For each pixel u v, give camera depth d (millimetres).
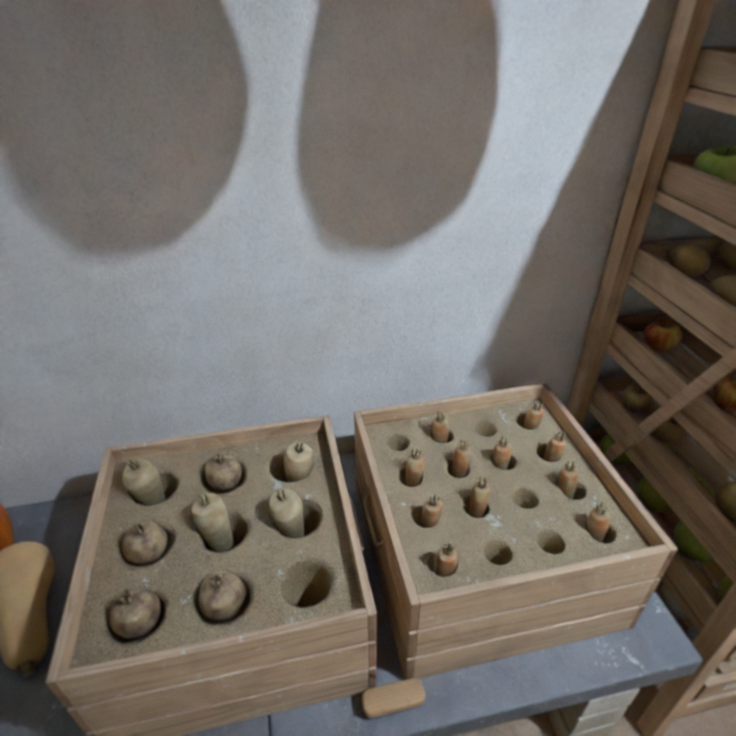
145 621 722
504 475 944
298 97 809
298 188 887
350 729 800
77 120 766
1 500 1133
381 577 963
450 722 807
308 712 819
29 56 713
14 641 850
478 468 958
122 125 782
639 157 959
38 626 879
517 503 941
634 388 1217
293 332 1046
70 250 868
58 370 987
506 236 1022
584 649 892
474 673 863
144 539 808
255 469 960
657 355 1043
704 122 973
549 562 804
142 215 860
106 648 706
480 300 1096
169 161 823
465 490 918
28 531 1090
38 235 844
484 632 810
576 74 876
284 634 693
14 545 951
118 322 957
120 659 666
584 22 833
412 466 922
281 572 796
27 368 971
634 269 1065
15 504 1147
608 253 1095
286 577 808
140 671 672
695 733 1186
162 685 702
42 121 758
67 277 892
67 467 1120
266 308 1003
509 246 1037
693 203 901
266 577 789
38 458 1091
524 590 762
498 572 791
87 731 730
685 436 1163
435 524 861
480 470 954
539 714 1218
